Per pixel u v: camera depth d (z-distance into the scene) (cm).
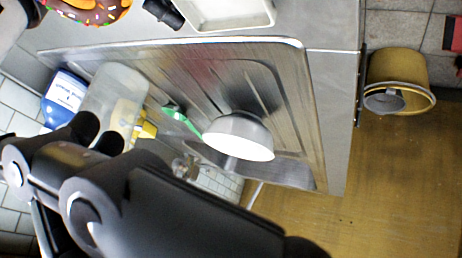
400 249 120.1
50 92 46.4
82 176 5.5
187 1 23.2
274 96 37.2
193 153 88.4
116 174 5.9
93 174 5.6
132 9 26.9
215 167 101.2
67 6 23.1
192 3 23.5
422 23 108.3
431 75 137.0
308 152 53.4
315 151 51.4
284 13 21.9
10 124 46.6
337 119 37.0
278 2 20.9
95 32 33.4
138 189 5.7
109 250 5.3
